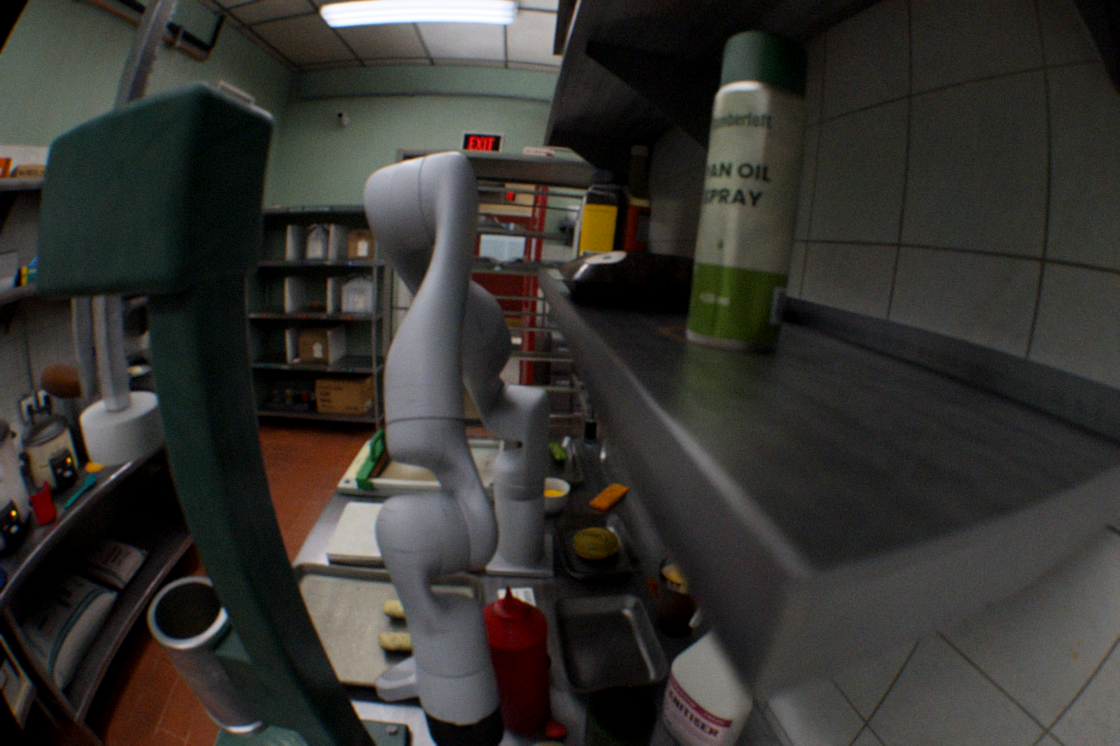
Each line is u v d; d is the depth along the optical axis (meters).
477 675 0.304
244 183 0.155
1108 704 0.133
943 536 0.089
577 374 3.112
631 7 0.456
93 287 0.089
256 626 0.171
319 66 2.361
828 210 0.477
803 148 0.279
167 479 1.304
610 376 0.232
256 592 0.170
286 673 0.183
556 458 1.220
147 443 0.145
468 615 0.315
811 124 0.499
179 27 0.830
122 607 0.620
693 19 0.476
